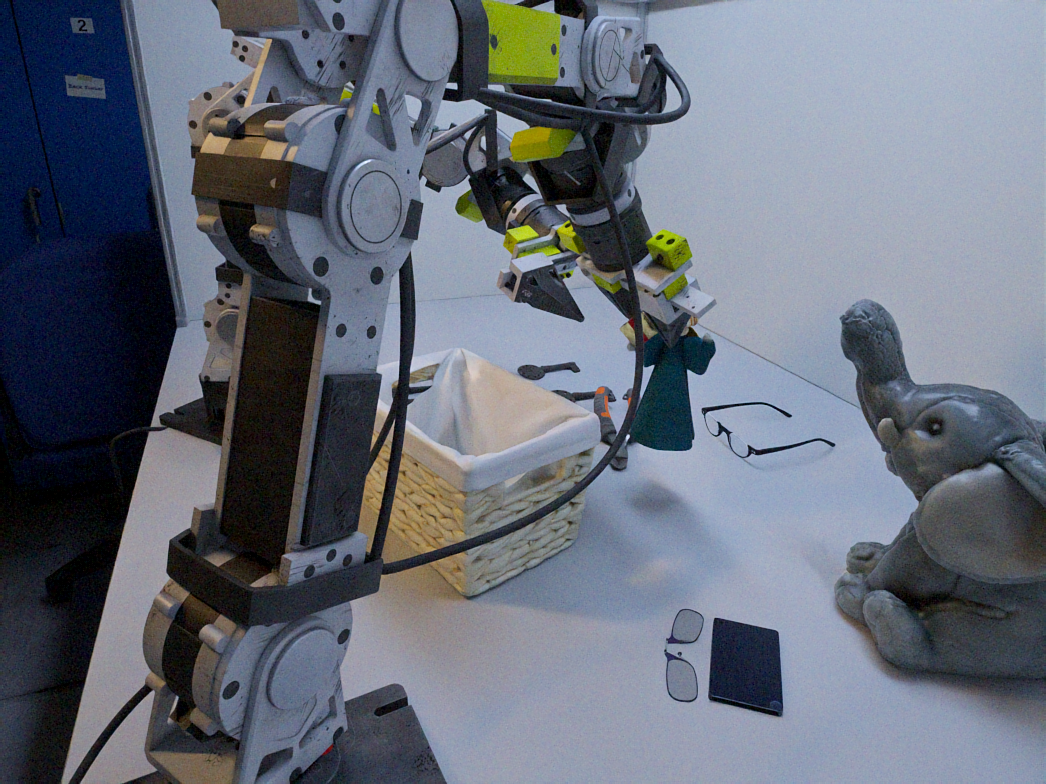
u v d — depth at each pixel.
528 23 0.362
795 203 1.049
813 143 0.998
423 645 0.531
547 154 0.468
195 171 0.290
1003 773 0.437
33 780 1.264
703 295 0.527
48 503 2.126
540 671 0.510
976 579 0.473
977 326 0.798
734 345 1.222
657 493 0.750
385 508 0.351
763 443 0.869
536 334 1.242
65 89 1.705
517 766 0.435
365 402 0.323
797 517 0.714
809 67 0.985
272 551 0.321
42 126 1.715
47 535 1.974
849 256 0.964
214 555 0.337
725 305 1.244
